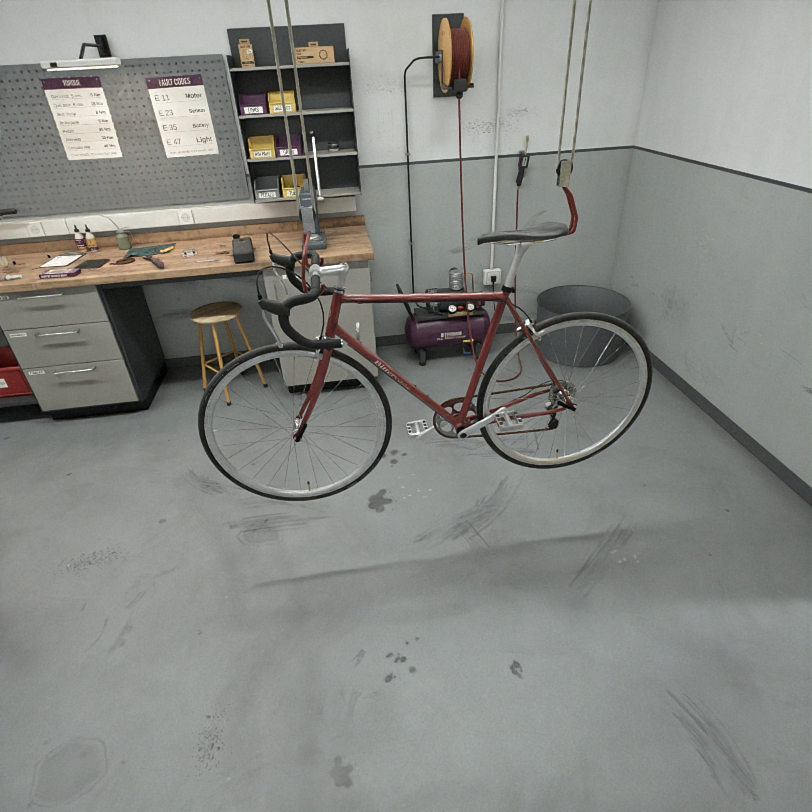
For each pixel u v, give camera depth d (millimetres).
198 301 3622
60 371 3106
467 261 3741
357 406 3308
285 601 2121
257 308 3707
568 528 2377
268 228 3414
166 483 2770
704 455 2756
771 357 2550
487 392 1925
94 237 3221
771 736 1626
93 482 2805
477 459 2816
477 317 3616
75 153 3051
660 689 1761
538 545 2302
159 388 3616
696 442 2850
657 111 3194
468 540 2345
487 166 3422
